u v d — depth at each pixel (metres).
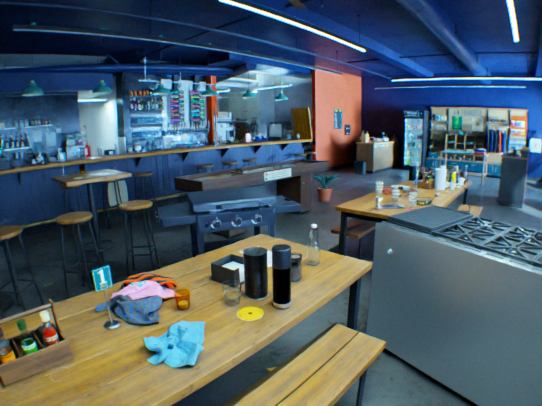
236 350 1.021
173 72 8.286
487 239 1.543
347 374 1.275
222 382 1.806
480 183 8.199
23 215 4.318
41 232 4.555
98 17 4.438
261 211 2.730
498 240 1.605
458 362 1.513
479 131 9.496
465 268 1.469
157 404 0.777
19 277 3.024
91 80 6.729
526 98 8.331
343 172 10.341
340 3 4.463
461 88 9.635
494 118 9.104
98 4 3.927
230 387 1.766
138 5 4.196
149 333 1.097
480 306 1.402
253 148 7.899
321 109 10.192
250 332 1.122
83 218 2.585
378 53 6.844
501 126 8.780
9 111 5.830
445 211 2.081
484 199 6.320
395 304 1.891
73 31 3.386
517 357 1.223
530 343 1.171
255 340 1.076
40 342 0.948
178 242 4.254
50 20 4.165
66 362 0.894
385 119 11.626
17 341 0.883
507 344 1.272
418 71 8.870
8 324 1.048
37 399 0.717
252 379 1.836
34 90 4.246
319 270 1.626
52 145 6.659
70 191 4.862
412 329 1.785
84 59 7.053
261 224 2.752
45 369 0.841
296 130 9.393
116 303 1.248
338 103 10.912
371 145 9.823
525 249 1.369
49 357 0.853
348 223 3.430
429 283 1.666
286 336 2.272
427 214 2.044
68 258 3.622
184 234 4.579
